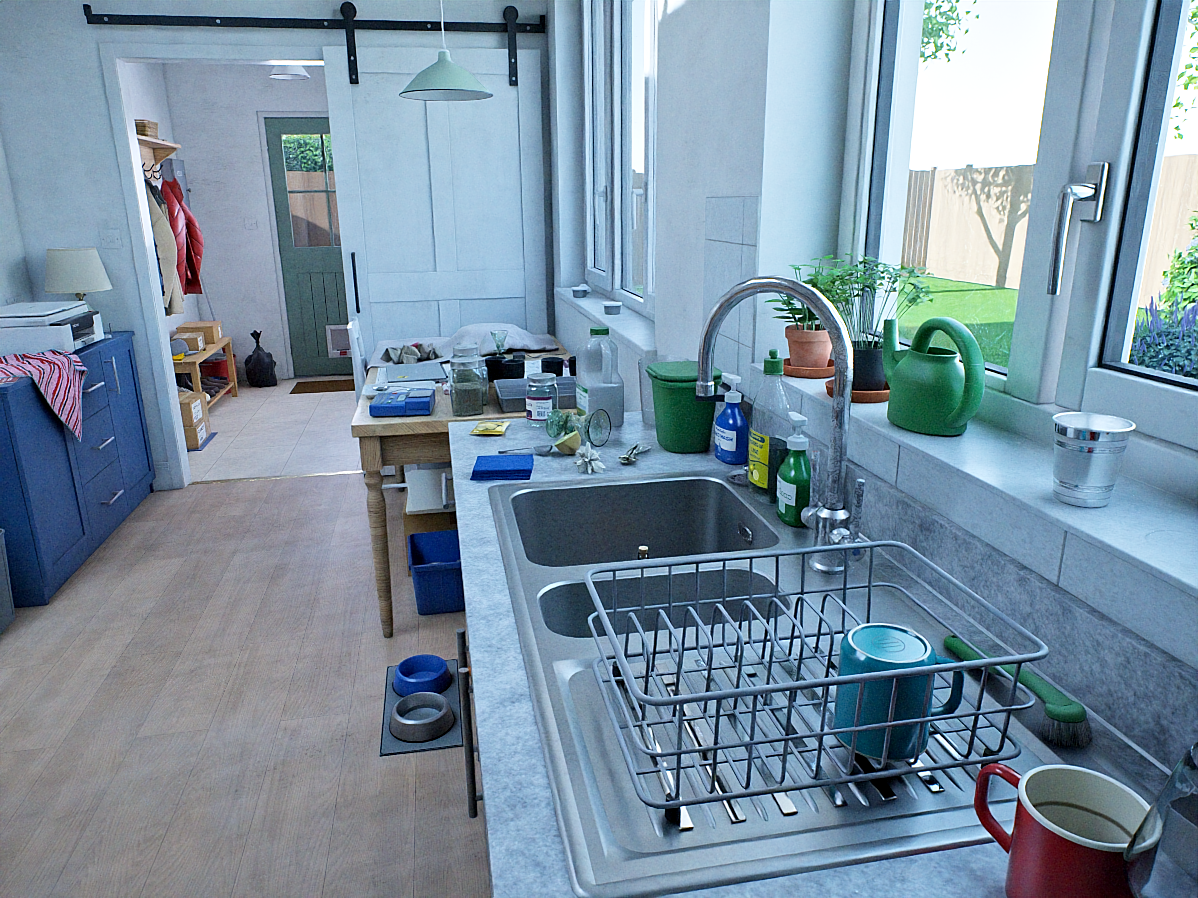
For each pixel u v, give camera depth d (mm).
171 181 6010
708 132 1863
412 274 4174
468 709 1043
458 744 2242
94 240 3930
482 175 4112
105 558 3471
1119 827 586
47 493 3103
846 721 735
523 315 4342
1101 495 879
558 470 1577
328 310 6926
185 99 6274
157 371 4135
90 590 3184
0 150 3732
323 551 3510
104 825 1974
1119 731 786
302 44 3859
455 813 1997
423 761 2184
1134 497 915
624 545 1527
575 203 4040
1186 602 719
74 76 3732
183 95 6264
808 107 1559
